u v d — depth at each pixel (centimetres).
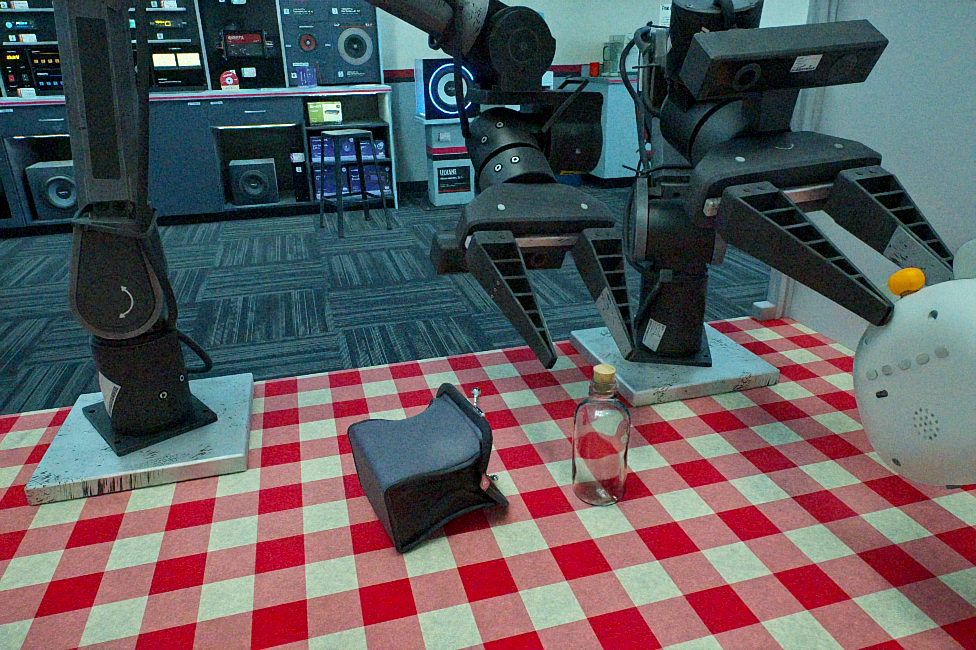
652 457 54.1
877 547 43.9
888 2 62.8
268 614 39.7
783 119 43.6
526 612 39.5
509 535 45.8
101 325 49.7
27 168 455.6
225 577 42.6
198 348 57.6
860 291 35.0
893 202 41.4
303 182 505.0
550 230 53.8
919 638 37.2
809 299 77.4
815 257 36.6
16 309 331.1
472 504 45.9
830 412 60.1
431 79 491.3
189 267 391.3
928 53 59.5
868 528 45.7
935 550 43.6
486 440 44.0
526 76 55.2
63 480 49.9
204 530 46.9
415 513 43.7
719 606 39.6
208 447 53.7
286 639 38.0
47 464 52.0
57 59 456.9
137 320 50.5
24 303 339.0
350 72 510.1
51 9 445.3
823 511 47.4
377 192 527.1
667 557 43.5
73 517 48.5
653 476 51.7
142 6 43.1
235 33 475.9
